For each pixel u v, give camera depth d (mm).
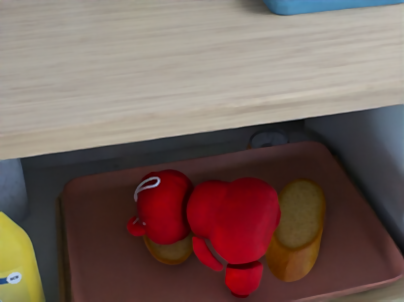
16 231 592
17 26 545
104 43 517
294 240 686
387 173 718
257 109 445
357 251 699
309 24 545
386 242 693
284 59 492
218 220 608
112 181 795
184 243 683
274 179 805
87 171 898
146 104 438
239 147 944
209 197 619
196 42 517
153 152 935
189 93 450
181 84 461
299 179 773
